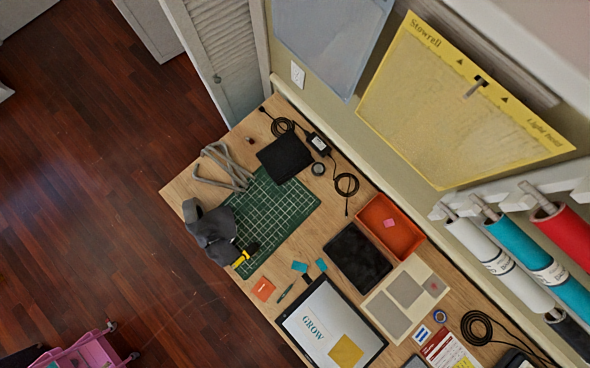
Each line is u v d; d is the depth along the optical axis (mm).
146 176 2044
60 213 1996
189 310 1864
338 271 1040
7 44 2265
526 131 419
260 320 1849
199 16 843
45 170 2058
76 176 2048
